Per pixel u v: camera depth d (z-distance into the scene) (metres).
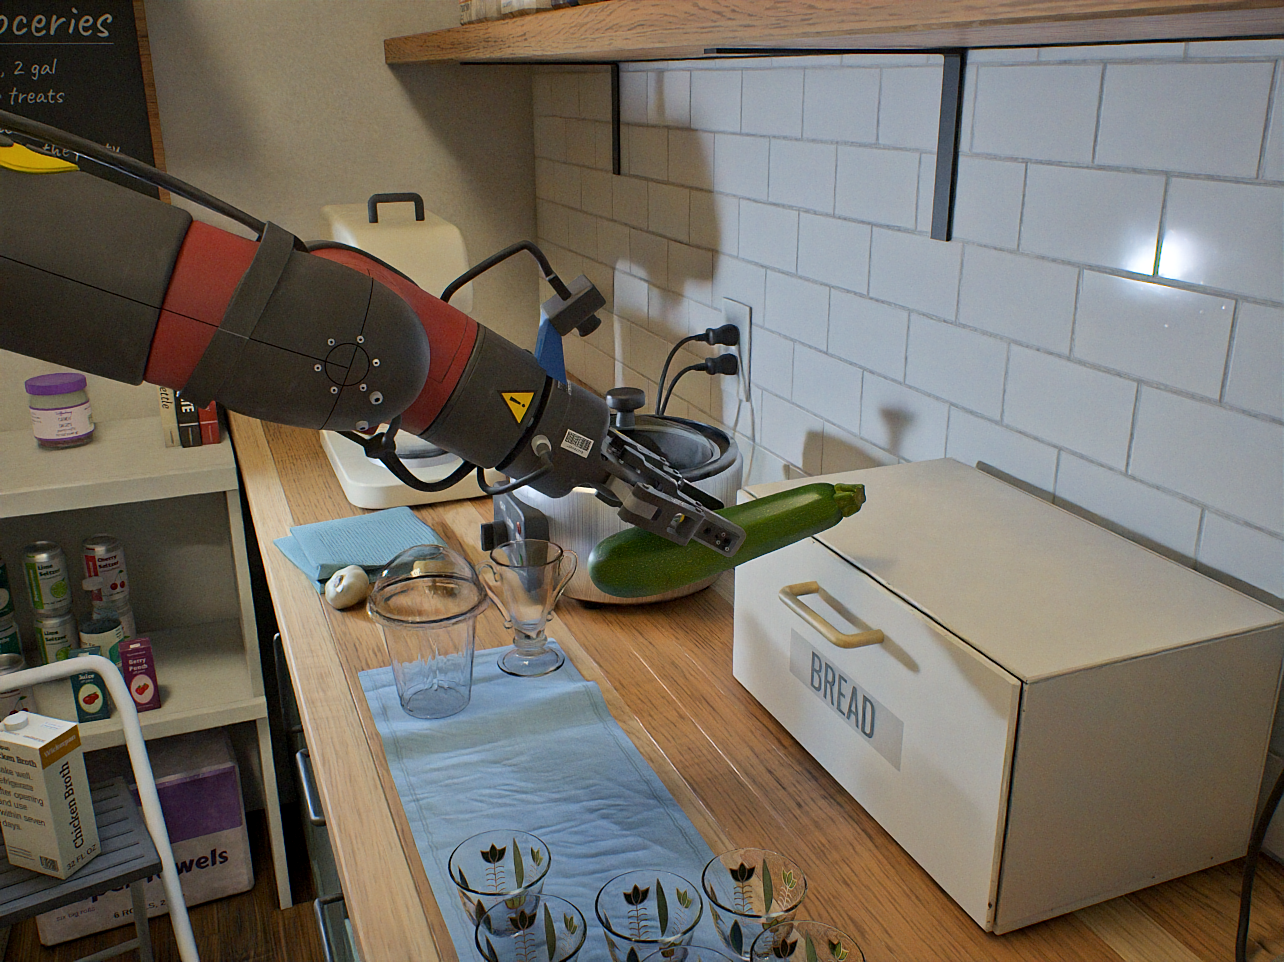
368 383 0.575
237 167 2.031
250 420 1.894
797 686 0.944
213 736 2.166
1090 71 0.886
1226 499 0.820
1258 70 0.752
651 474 0.773
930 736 0.772
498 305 2.283
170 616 2.229
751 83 1.386
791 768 0.934
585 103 1.922
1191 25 0.598
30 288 0.502
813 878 0.806
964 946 0.742
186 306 0.527
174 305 0.525
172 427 1.918
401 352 0.582
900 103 1.116
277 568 1.321
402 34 2.065
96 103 1.911
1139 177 0.855
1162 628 0.744
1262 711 0.776
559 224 2.132
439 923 0.765
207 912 2.123
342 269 0.574
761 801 0.892
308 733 1.003
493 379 0.714
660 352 1.759
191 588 2.227
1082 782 0.730
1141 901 0.782
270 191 2.063
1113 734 0.727
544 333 0.738
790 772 0.929
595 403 0.758
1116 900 0.783
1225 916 0.767
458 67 2.118
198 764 2.078
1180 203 0.824
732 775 0.925
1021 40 0.842
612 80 1.784
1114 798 0.746
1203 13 0.480
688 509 0.751
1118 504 0.917
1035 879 0.741
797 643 0.934
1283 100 0.739
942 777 0.765
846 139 1.211
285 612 1.212
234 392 0.552
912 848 0.811
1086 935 0.751
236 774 2.093
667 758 0.949
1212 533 0.835
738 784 0.913
